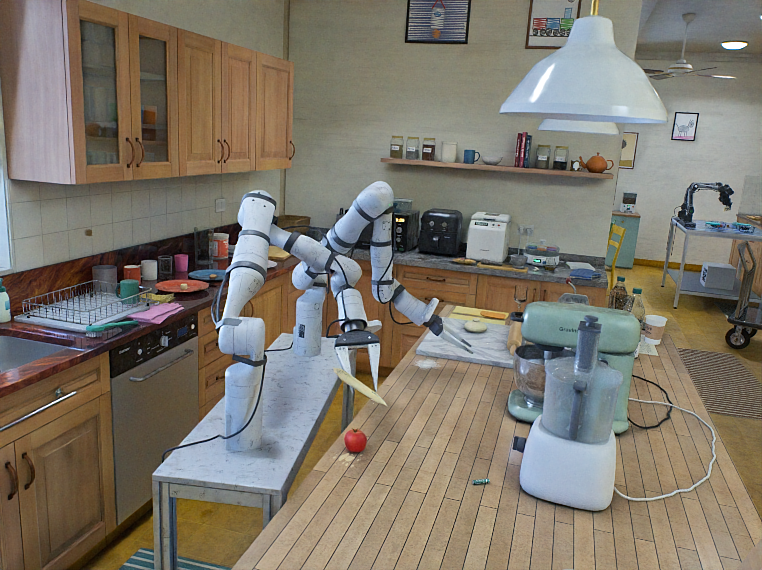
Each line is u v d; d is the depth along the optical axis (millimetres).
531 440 1506
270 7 4518
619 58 1004
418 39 4576
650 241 9664
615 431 1847
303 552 1263
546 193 4555
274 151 4122
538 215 4602
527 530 1381
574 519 1432
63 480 2255
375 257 2039
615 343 1838
